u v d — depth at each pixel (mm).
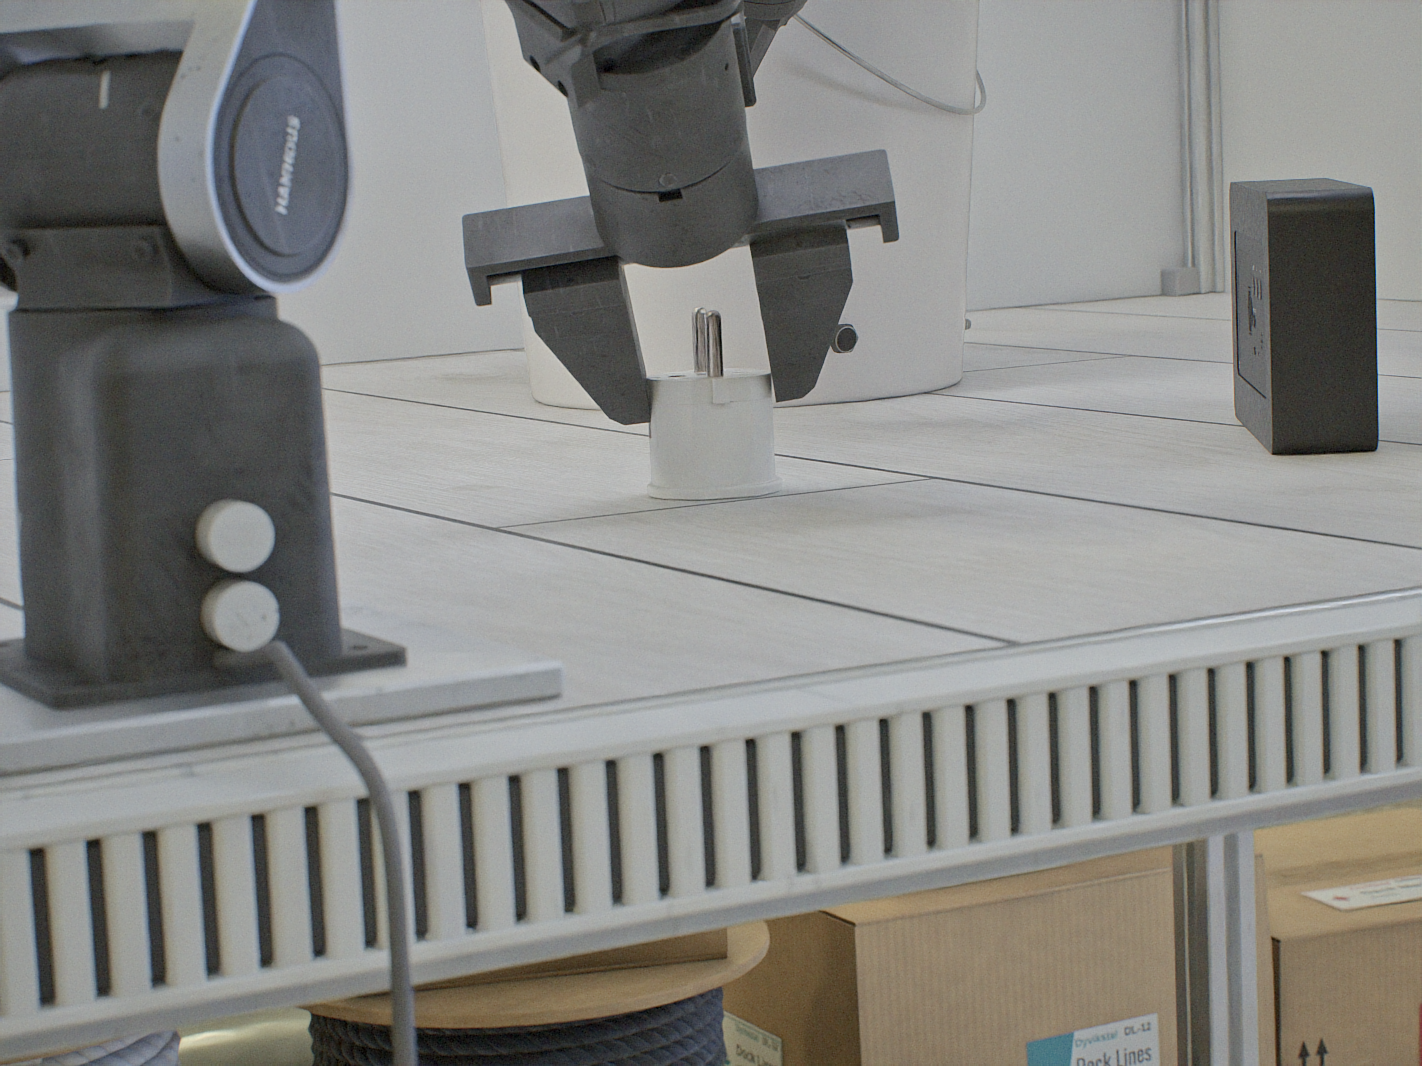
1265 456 1228
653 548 1049
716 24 1039
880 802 788
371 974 768
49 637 791
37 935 689
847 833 786
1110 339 1826
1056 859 863
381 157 1898
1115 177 2155
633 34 1041
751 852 773
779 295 1138
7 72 806
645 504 1165
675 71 1031
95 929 695
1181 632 862
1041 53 2117
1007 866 856
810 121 1482
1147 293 2177
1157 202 2174
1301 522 1042
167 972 703
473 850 737
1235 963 2208
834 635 864
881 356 1521
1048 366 1667
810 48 1475
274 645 746
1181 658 826
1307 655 847
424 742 758
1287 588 909
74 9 790
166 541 760
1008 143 2111
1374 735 862
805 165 1122
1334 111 2067
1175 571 950
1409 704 867
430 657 801
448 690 773
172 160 758
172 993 700
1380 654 859
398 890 691
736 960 2194
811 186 1115
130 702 757
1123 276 2166
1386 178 2030
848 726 782
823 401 1511
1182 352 1716
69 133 775
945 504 1128
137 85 773
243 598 761
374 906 726
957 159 1548
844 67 1483
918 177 1519
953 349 1568
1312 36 2079
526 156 1537
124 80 776
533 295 1116
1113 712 818
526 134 1533
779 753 771
